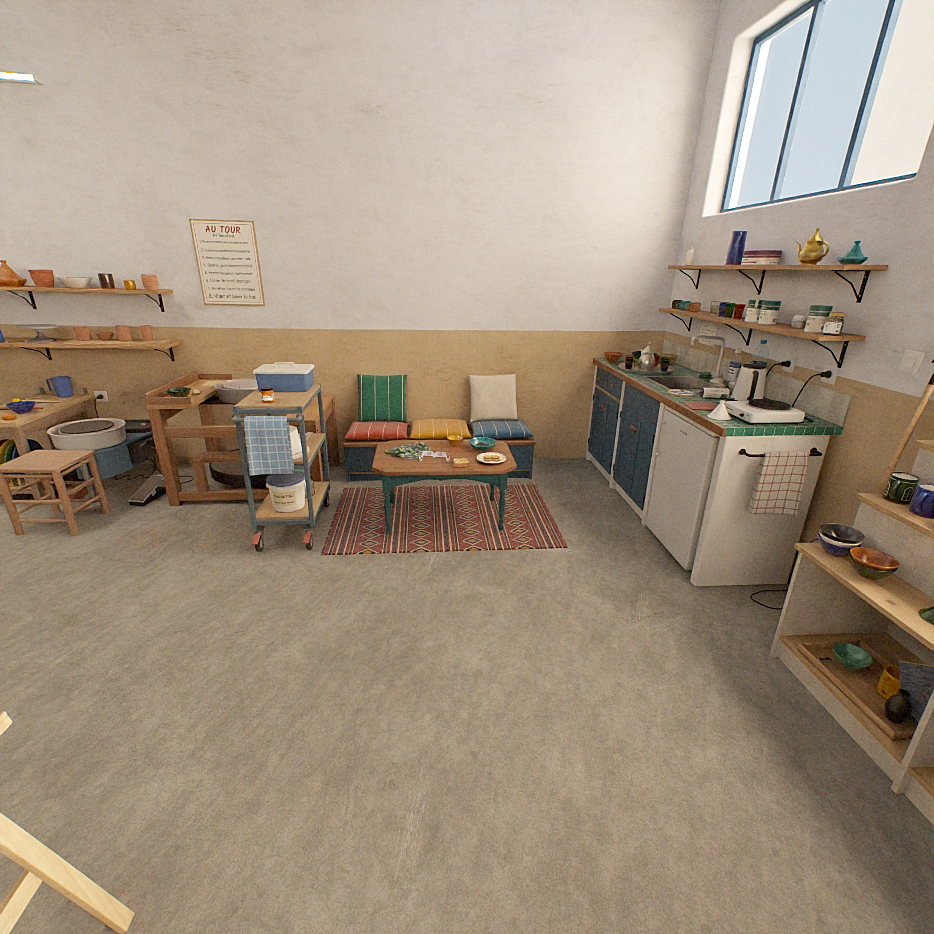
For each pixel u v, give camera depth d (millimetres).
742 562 2765
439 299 4056
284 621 2478
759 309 2916
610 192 3876
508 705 2026
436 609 2577
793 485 2527
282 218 3761
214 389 3771
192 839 1556
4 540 3161
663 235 4019
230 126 3536
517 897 1424
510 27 3463
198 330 3998
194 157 3585
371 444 3933
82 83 3397
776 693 2115
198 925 1363
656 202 3928
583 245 3997
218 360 4092
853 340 2385
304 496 3185
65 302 3856
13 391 4059
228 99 3482
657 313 4238
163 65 3393
